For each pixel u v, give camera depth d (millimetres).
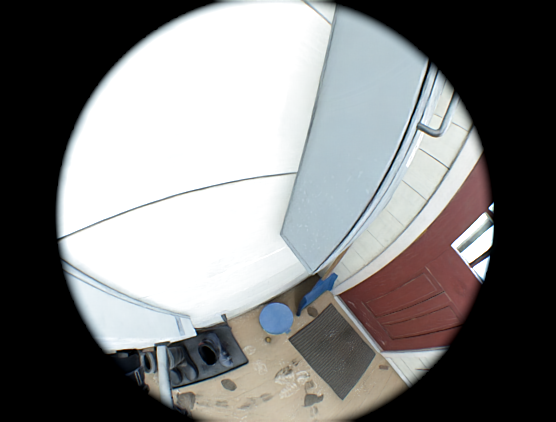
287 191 182
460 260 196
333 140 105
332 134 103
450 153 193
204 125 75
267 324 698
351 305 923
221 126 83
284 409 275
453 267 226
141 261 107
